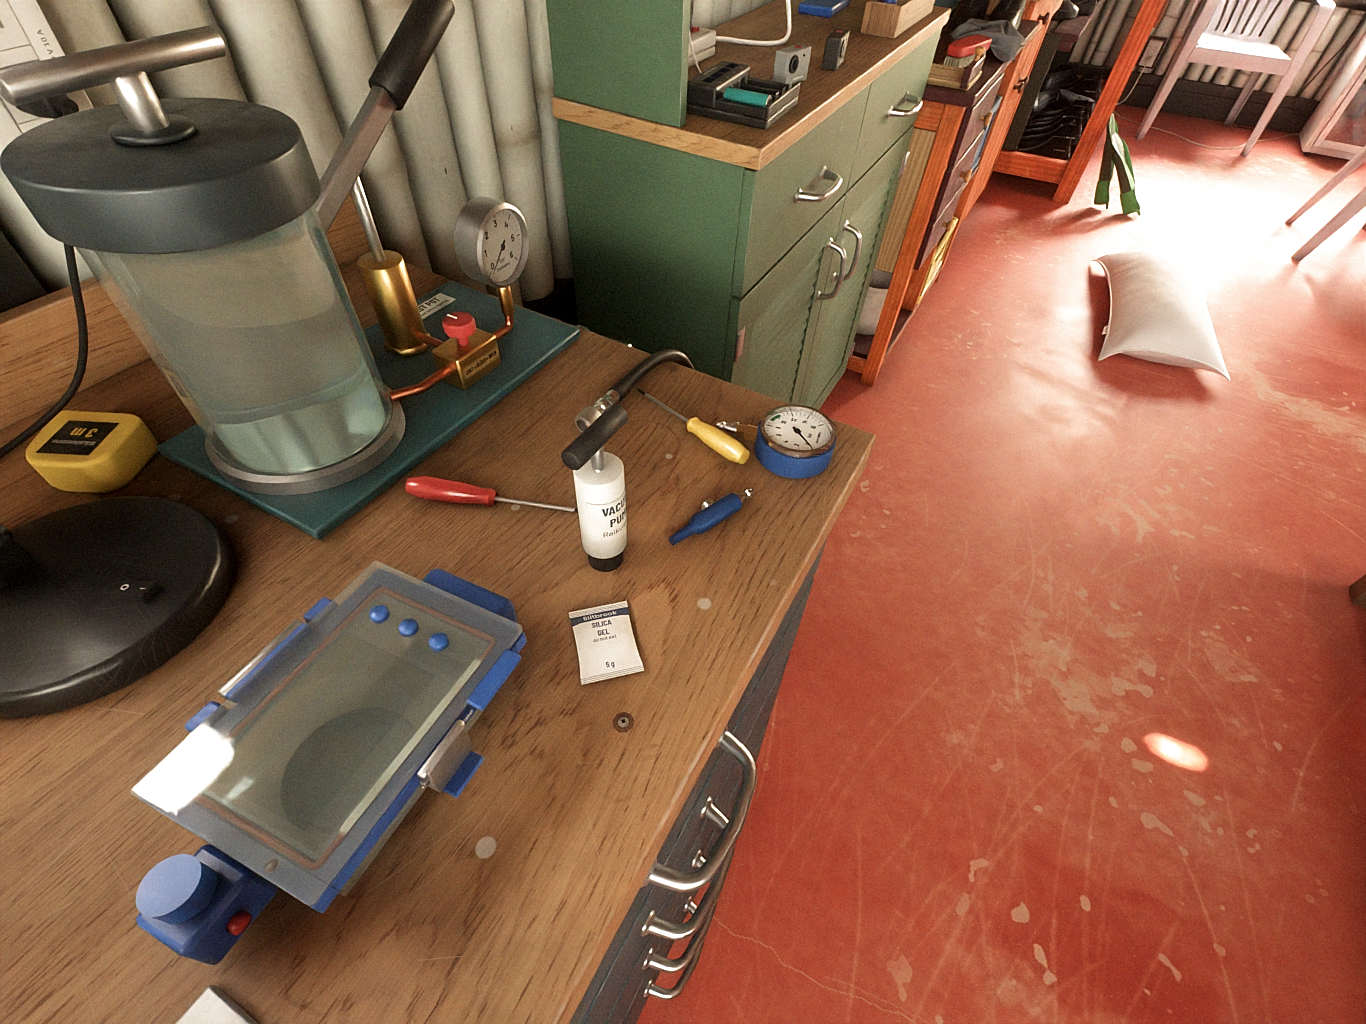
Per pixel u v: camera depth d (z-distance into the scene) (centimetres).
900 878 114.2
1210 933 111.2
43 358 53.0
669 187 92.4
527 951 30.6
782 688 137.4
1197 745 133.4
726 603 44.2
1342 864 119.5
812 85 100.8
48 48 46.0
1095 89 373.4
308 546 46.1
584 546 44.0
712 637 42.3
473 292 67.5
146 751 36.2
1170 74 355.1
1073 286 260.7
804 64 100.5
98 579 40.5
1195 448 196.2
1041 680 141.6
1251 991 106.1
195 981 29.5
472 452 53.3
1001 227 295.3
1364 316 251.5
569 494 50.6
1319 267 277.4
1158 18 262.3
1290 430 203.4
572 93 90.8
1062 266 271.8
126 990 29.2
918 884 113.8
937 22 133.8
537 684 39.6
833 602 153.0
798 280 122.1
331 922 31.1
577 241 106.6
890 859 116.2
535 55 92.4
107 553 41.9
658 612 43.4
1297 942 111.0
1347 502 182.9
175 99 40.3
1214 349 216.1
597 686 39.6
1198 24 339.7
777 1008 101.5
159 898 26.0
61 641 37.8
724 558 46.8
